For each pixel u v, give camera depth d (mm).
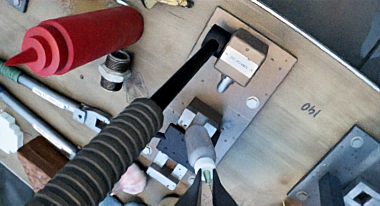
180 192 490
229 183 453
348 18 1046
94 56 299
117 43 334
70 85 470
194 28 373
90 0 398
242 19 351
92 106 473
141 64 416
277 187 430
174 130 369
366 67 1095
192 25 372
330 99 356
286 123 387
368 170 368
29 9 436
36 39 233
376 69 1085
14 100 511
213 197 252
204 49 282
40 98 504
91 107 473
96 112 456
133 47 409
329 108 361
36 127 507
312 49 340
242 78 312
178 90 223
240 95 381
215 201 229
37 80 489
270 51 347
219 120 382
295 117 380
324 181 378
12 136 547
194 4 360
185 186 481
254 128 403
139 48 407
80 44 265
